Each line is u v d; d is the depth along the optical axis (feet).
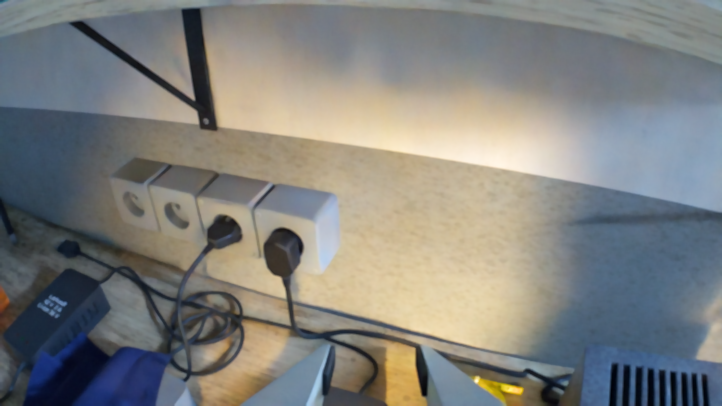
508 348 1.860
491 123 1.395
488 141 1.430
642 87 1.162
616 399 1.216
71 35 1.796
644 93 1.169
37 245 2.508
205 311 2.109
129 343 1.931
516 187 1.477
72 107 2.040
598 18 0.448
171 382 1.547
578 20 0.458
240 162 1.827
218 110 1.729
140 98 1.840
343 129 1.588
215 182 1.832
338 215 1.792
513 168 1.446
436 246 1.712
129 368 1.576
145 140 1.960
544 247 1.554
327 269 1.971
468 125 1.426
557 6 0.459
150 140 1.948
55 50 1.884
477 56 1.302
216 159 1.865
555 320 1.700
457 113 1.418
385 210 1.706
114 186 1.938
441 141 1.487
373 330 2.013
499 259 1.645
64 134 2.176
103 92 1.904
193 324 2.041
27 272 2.298
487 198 1.535
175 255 2.322
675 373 1.256
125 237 2.424
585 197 1.405
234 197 1.740
